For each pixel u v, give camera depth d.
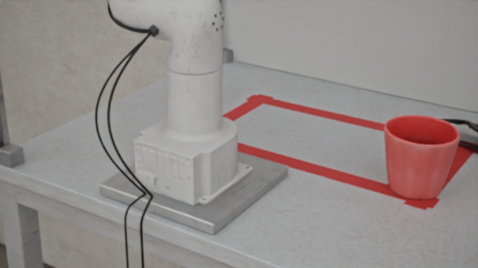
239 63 1.623
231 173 1.065
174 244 1.024
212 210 1.005
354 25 1.449
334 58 1.498
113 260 2.254
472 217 1.034
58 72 2.103
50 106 2.175
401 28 1.398
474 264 0.931
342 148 1.230
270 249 0.953
